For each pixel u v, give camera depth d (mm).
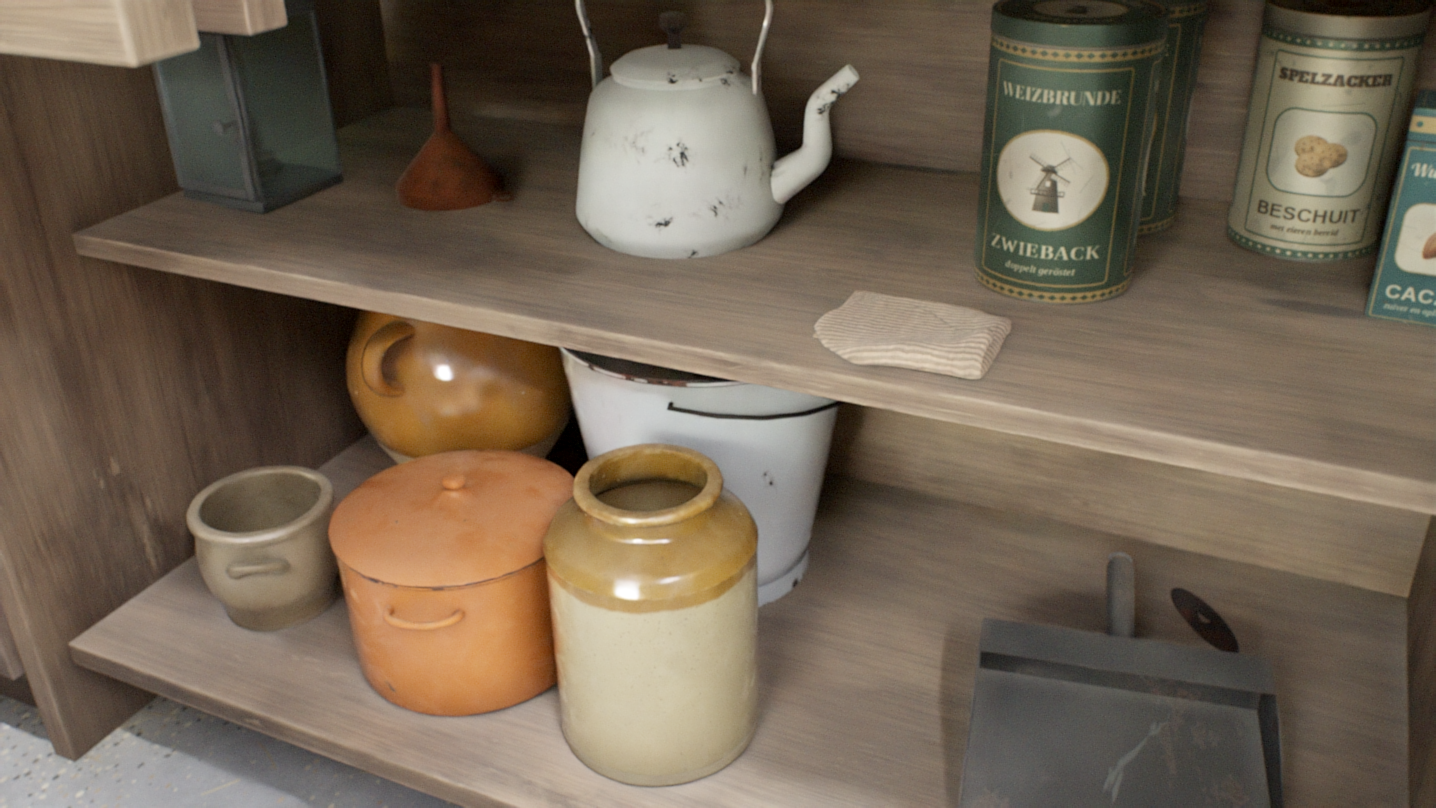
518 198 1172
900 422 1368
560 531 975
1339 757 1025
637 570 928
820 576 1260
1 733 1269
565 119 1383
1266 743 1016
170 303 1231
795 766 1030
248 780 1203
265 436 1383
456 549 1042
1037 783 1004
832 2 1198
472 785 1020
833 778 1018
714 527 959
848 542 1312
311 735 1082
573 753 1049
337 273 1018
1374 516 1189
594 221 1037
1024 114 879
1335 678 1109
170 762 1227
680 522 939
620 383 1072
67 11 609
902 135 1225
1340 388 804
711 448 1090
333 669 1152
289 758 1228
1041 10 883
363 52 1412
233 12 666
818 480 1195
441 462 1164
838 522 1345
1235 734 1044
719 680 982
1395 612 1188
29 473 1123
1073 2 906
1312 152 954
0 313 1069
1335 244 981
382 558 1041
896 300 934
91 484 1186
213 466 1322
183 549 1305
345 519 1096
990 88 908
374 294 989
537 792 1012
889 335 869
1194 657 1046
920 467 1382
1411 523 1177
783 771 1026
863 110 1231
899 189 1169
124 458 1215
